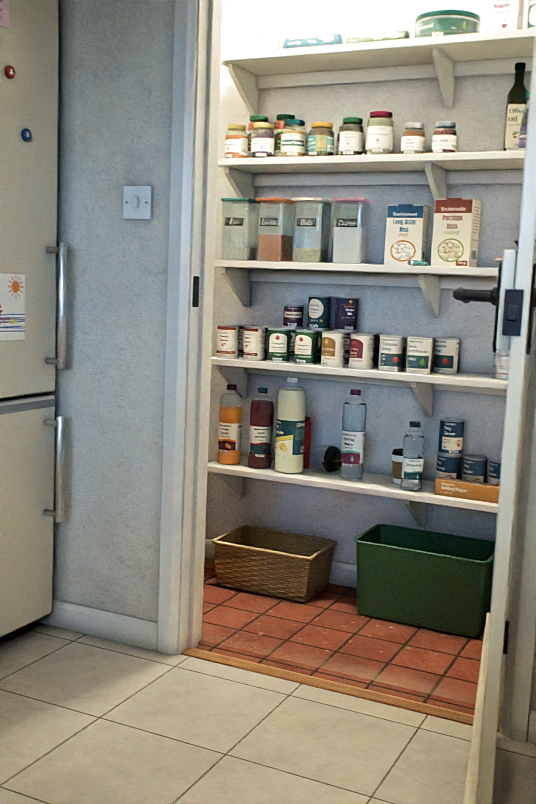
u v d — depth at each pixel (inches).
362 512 120.75
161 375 95.12
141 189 93.57
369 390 118.67
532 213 45.42
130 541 98.85
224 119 123.93
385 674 94.61
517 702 81.46
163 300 94.10
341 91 116.42
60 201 98.50
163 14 90.91
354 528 121.47
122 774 73.40
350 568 121.72
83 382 99.55
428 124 112.04
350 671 94.96
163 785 72.04
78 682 89.70
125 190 94.42
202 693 88.40
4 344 92.16
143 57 92.34
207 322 95.15
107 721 82.05
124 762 75.22
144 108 92.87
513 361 46.45
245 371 125.29
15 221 91.97
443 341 109.38
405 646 102.31
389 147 107.04
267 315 123.98
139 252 94.80
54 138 96.15
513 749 80.21
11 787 70.94
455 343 109.47
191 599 98.26
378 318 117.19
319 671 94.63
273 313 123.56
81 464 100.75
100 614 101.00
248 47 115.29
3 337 91.87
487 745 49.04
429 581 106.80
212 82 91.58
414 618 108.32
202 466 97.06
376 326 117.41
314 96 118.06
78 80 95.99
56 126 96.27
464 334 112.60
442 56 104.66
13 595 97.01
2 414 92.85
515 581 80.72
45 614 102.28
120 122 94.26
